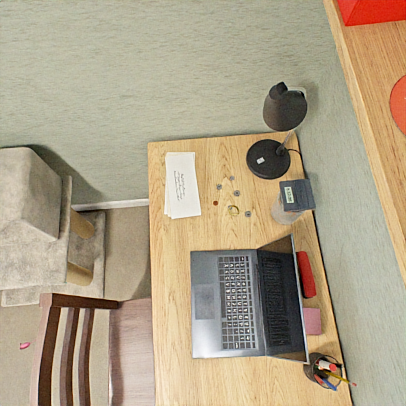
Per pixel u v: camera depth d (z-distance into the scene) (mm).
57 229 1293
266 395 963
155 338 1017
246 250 1094
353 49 411
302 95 887
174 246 1115
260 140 1228
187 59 908
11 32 780
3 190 1067
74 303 983
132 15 765
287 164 1193
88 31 796
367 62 404
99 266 1801
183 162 1219
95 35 808
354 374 960
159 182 1196
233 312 1027
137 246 1874
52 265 1293
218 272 1071
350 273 934
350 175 887
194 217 1150
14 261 1299
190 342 1012
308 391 966
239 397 961
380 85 392
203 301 1038
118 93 1016
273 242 986
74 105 1052
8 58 852
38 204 1152
